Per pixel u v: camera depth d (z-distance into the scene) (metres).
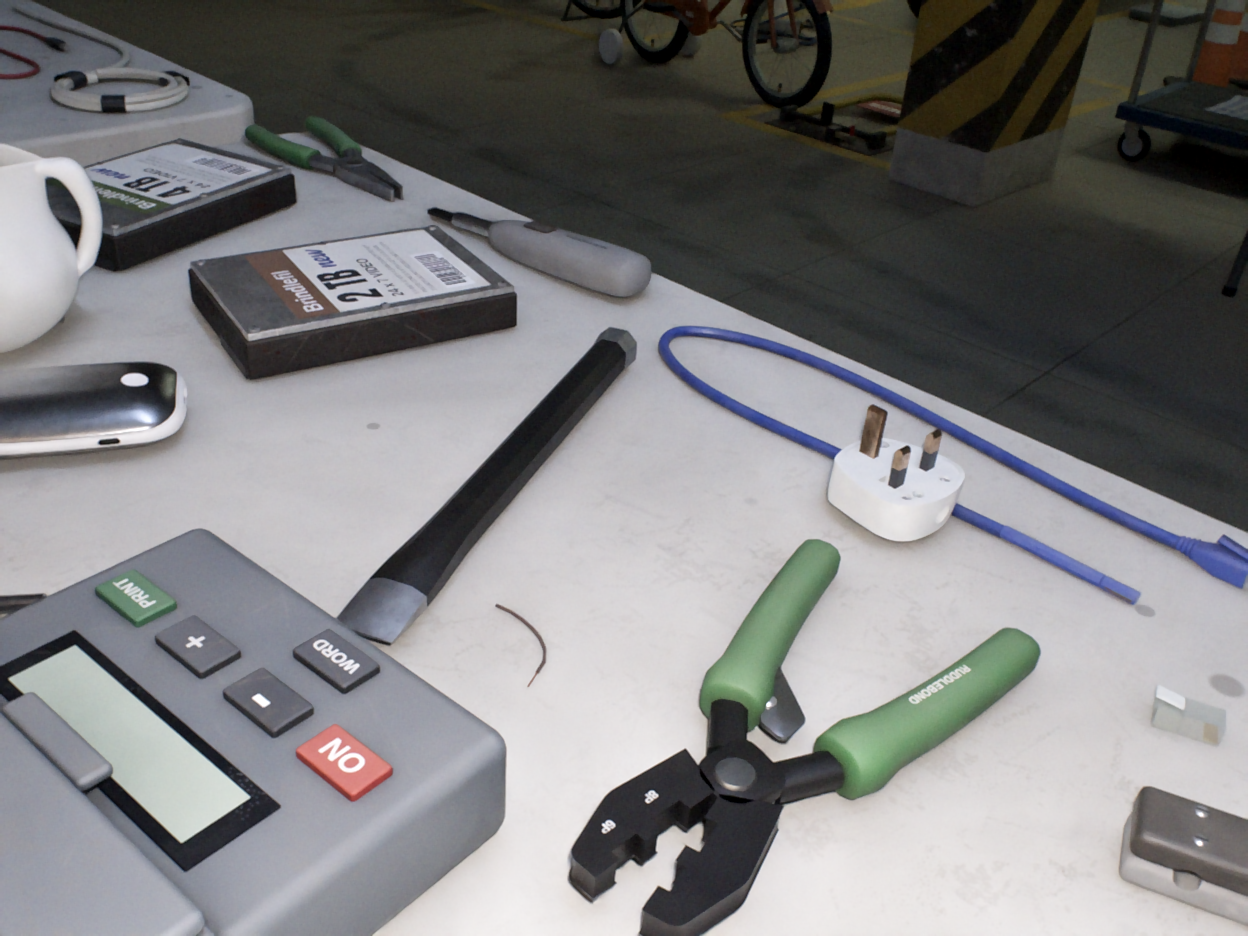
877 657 0.430
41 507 0.475
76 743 0.296
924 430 0.577
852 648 0.433
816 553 0.452
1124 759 0.394
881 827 0.362
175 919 0.253
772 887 0.340
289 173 0.766
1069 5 3.062
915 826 0.363
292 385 0.574
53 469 0.499
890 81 4.312
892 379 0.621
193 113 0.941
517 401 0.575
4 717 0.300
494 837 0.349
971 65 3.026
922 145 3.203
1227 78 4.402
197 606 0.365
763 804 0.345
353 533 0.474
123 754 0.310
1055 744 0.398
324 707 0.332
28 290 0.553
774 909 0.334
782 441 0.559
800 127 3.700
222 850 0.288
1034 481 0.542
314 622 0.362
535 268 0.713
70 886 0.258
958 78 3.063
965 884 0.346
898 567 0.478
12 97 0.945
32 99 0.944
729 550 0.481
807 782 0.356
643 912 0.330
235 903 0.276
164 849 0.286
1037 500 0.529
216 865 0.284
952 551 0.490
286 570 0.451
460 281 0.627
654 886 0.338
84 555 0.450
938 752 0.391
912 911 0.337
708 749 0.366
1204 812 0.346
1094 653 0.440
